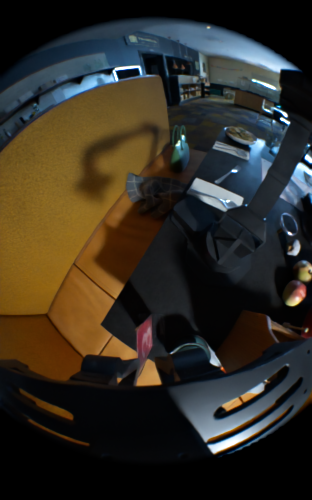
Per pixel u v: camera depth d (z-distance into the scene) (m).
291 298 0.209
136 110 0.538
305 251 0.280
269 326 0.149
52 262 0.593
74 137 0.389
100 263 0.740
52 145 0.332
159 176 0.900
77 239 0.709
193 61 1.686
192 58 1.506
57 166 0.405
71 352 0.502
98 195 0.701
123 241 0.771
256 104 2.236
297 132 0.068
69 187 0.511
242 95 2.244
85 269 0.743
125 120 0.536
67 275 0.750
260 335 0.153
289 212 0.347
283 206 0.362
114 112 0.450
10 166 0.230
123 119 0.521
